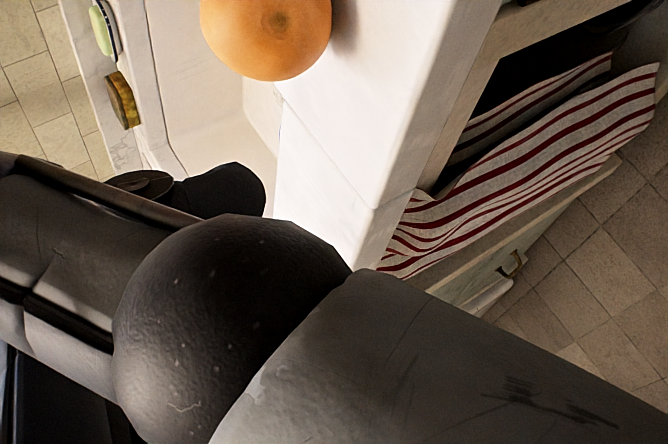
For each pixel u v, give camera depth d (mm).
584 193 1356
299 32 265
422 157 338
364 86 301
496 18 341
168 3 780
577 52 1084
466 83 513
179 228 50
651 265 1270
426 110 287
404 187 362
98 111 981
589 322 1544
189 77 931
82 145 1050
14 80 841
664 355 1351
